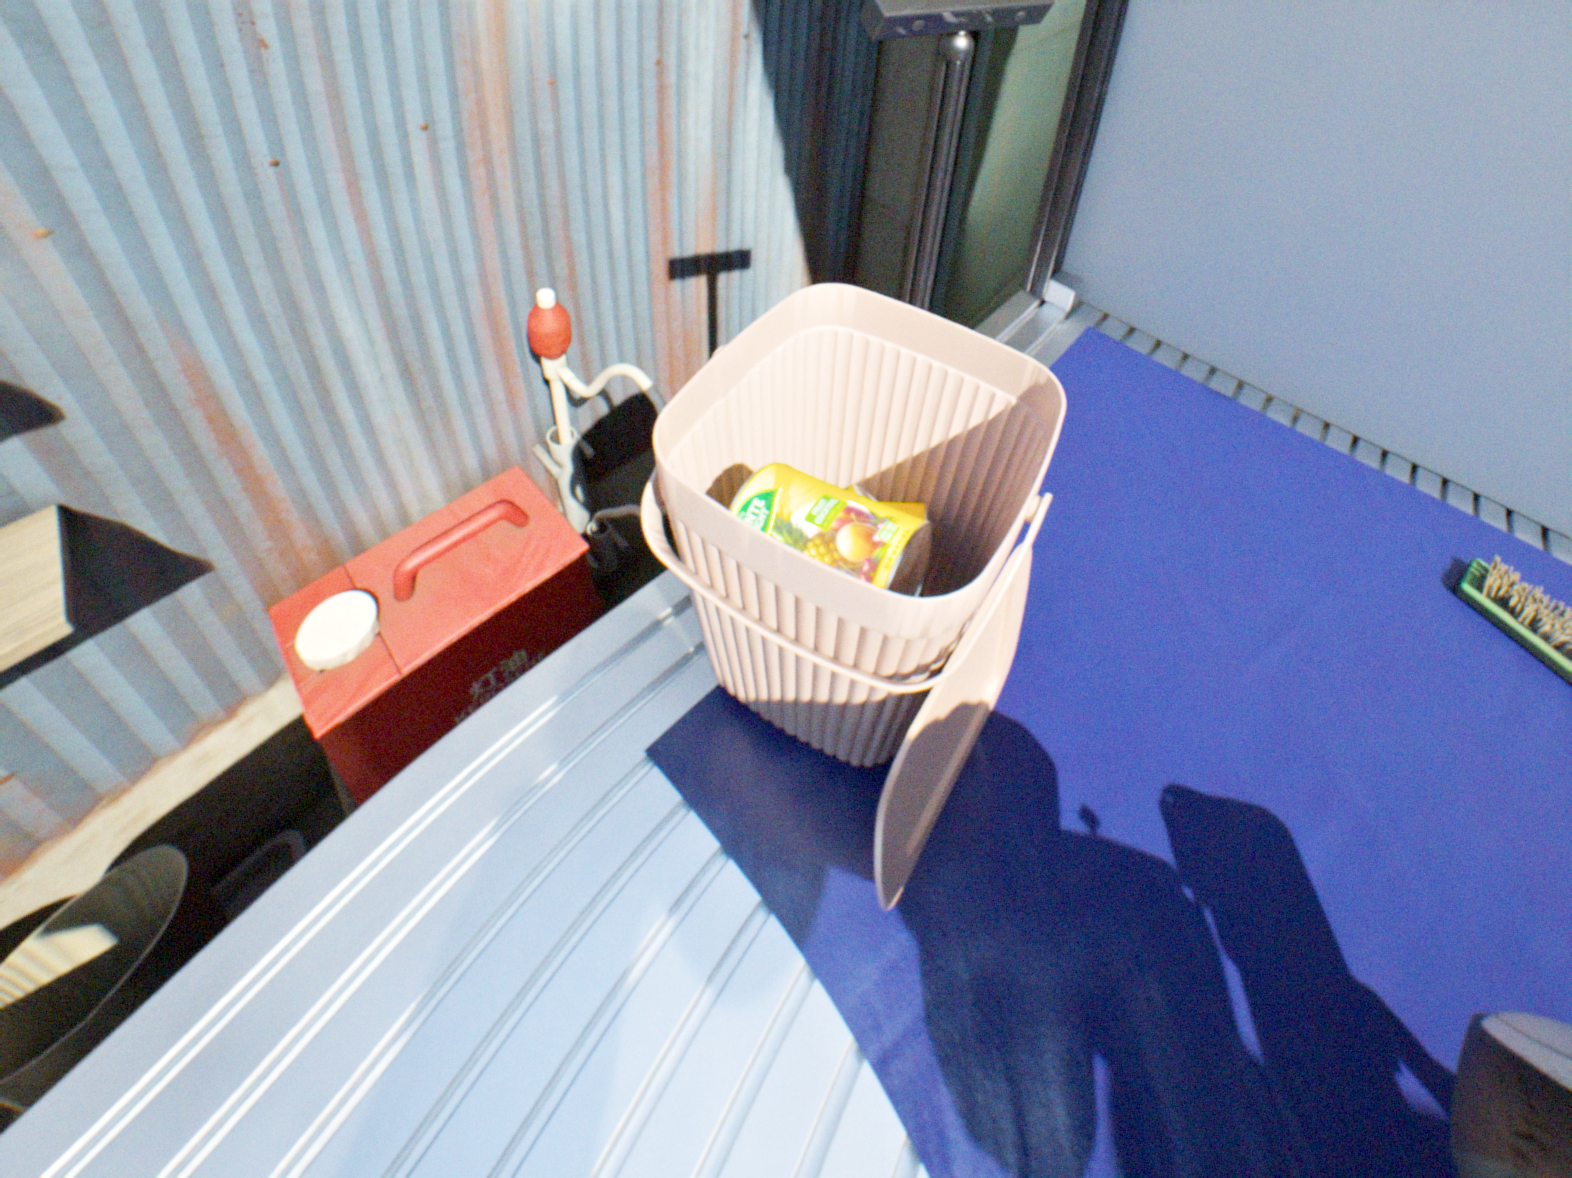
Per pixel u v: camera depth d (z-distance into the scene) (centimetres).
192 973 34.8
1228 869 42.7
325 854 38.2
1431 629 59.9
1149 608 61.6
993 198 174.9
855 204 152.7
